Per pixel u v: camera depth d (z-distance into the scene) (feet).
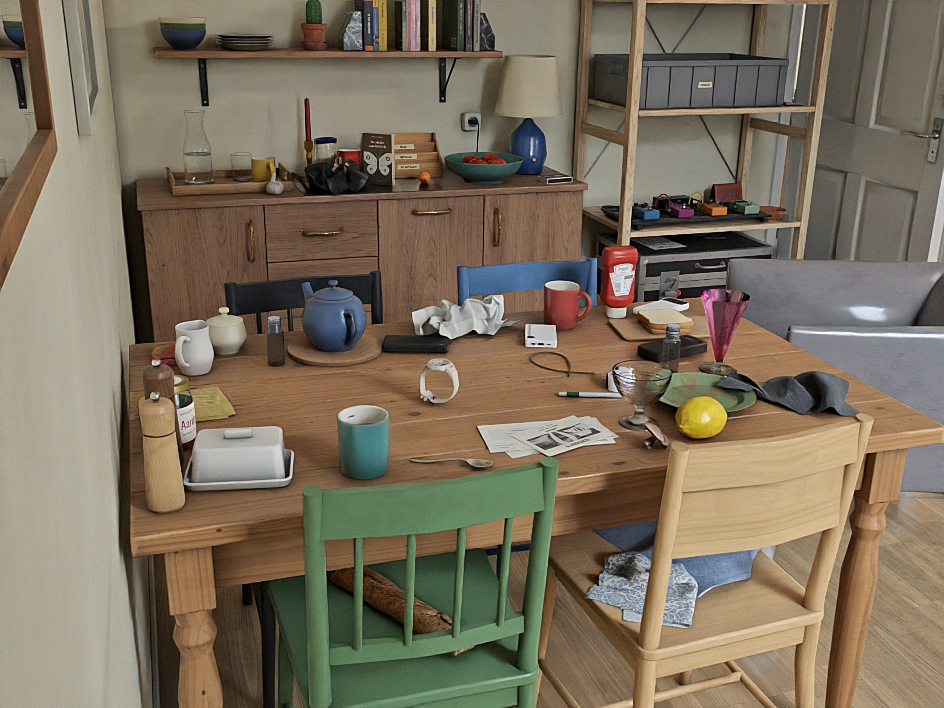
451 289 12.006
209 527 4.739
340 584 5.932
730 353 7.139
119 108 11.610
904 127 12.132
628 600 5.873
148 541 4.666
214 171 11.885
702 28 13.493
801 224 13.027
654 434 5.523
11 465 1.774
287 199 11.024
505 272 8.246
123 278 9.153
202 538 4.744
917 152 11.894
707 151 14.113
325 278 7.798
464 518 4.646
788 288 9.871
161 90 11.684
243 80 11.922
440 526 4.614
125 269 10.083
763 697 6.502
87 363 3.784
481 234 11.896
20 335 2.042
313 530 4.493
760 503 5.226
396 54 11.624
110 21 11.294
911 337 7.975
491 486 4.653
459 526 4.650
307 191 11.321
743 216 12.826
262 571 5.133
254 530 4.813
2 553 1.605
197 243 10.920
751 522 5.251
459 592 4.849
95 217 5.350
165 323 11.095
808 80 13.888
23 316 2.115
